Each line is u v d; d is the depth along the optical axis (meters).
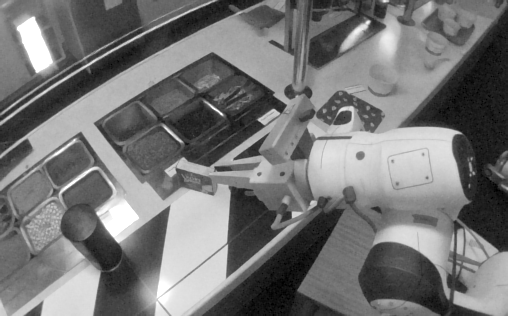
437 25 1.663
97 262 0.848
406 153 0.333
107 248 0.840
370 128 1.207
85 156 1.161
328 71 1.396
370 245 1.149
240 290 1.402
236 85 1.404
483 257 0.647
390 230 0.379
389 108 1.269
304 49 1.141
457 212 0.366
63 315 0.814
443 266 0.347
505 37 3.305
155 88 1.353
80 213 0.830
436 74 1.402
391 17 1.687
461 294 0.365
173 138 1.207
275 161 0.394
